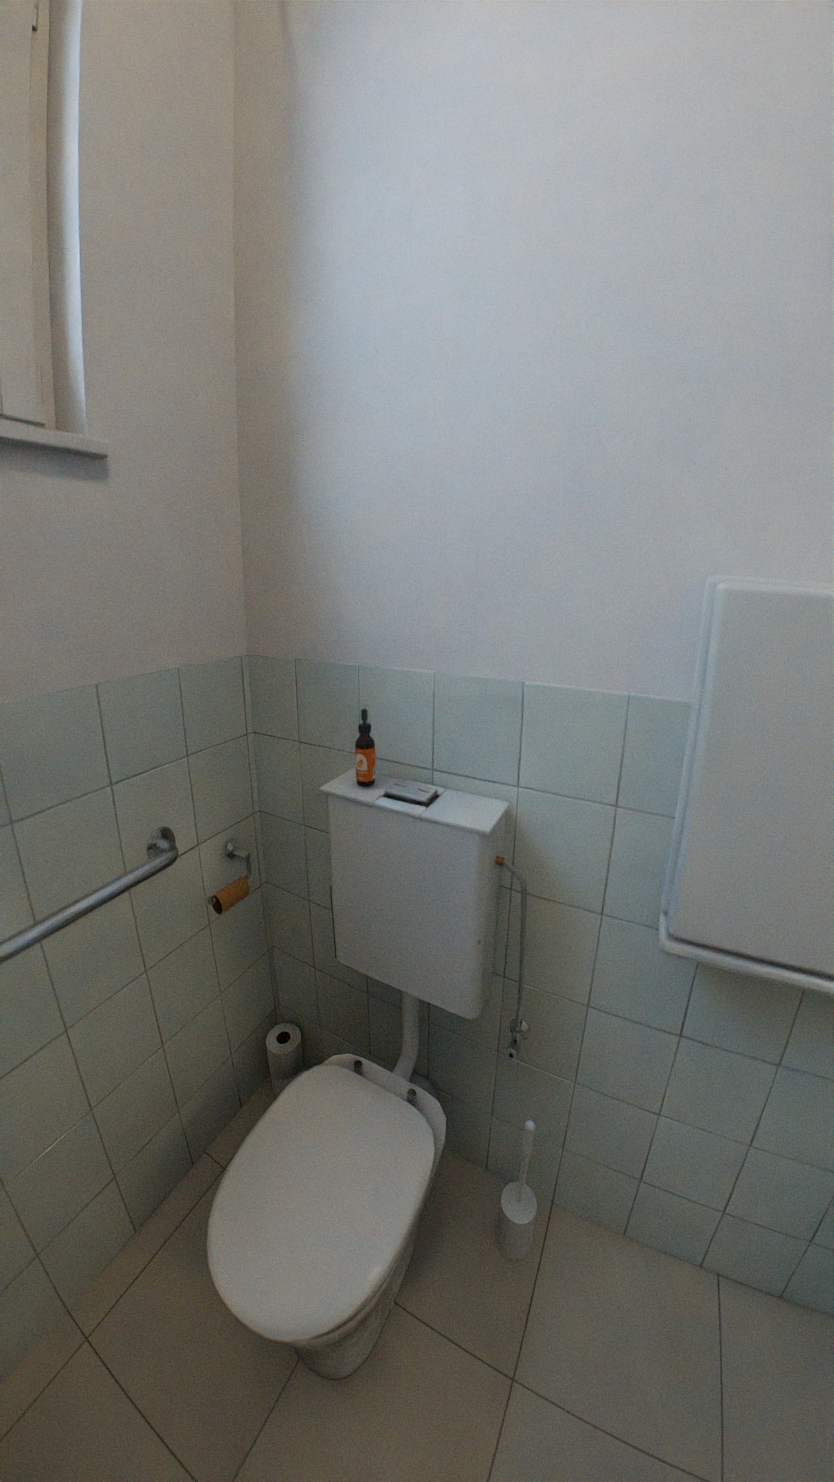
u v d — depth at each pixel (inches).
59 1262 32.82
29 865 30.50
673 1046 35.11
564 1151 42.49
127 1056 39.00
